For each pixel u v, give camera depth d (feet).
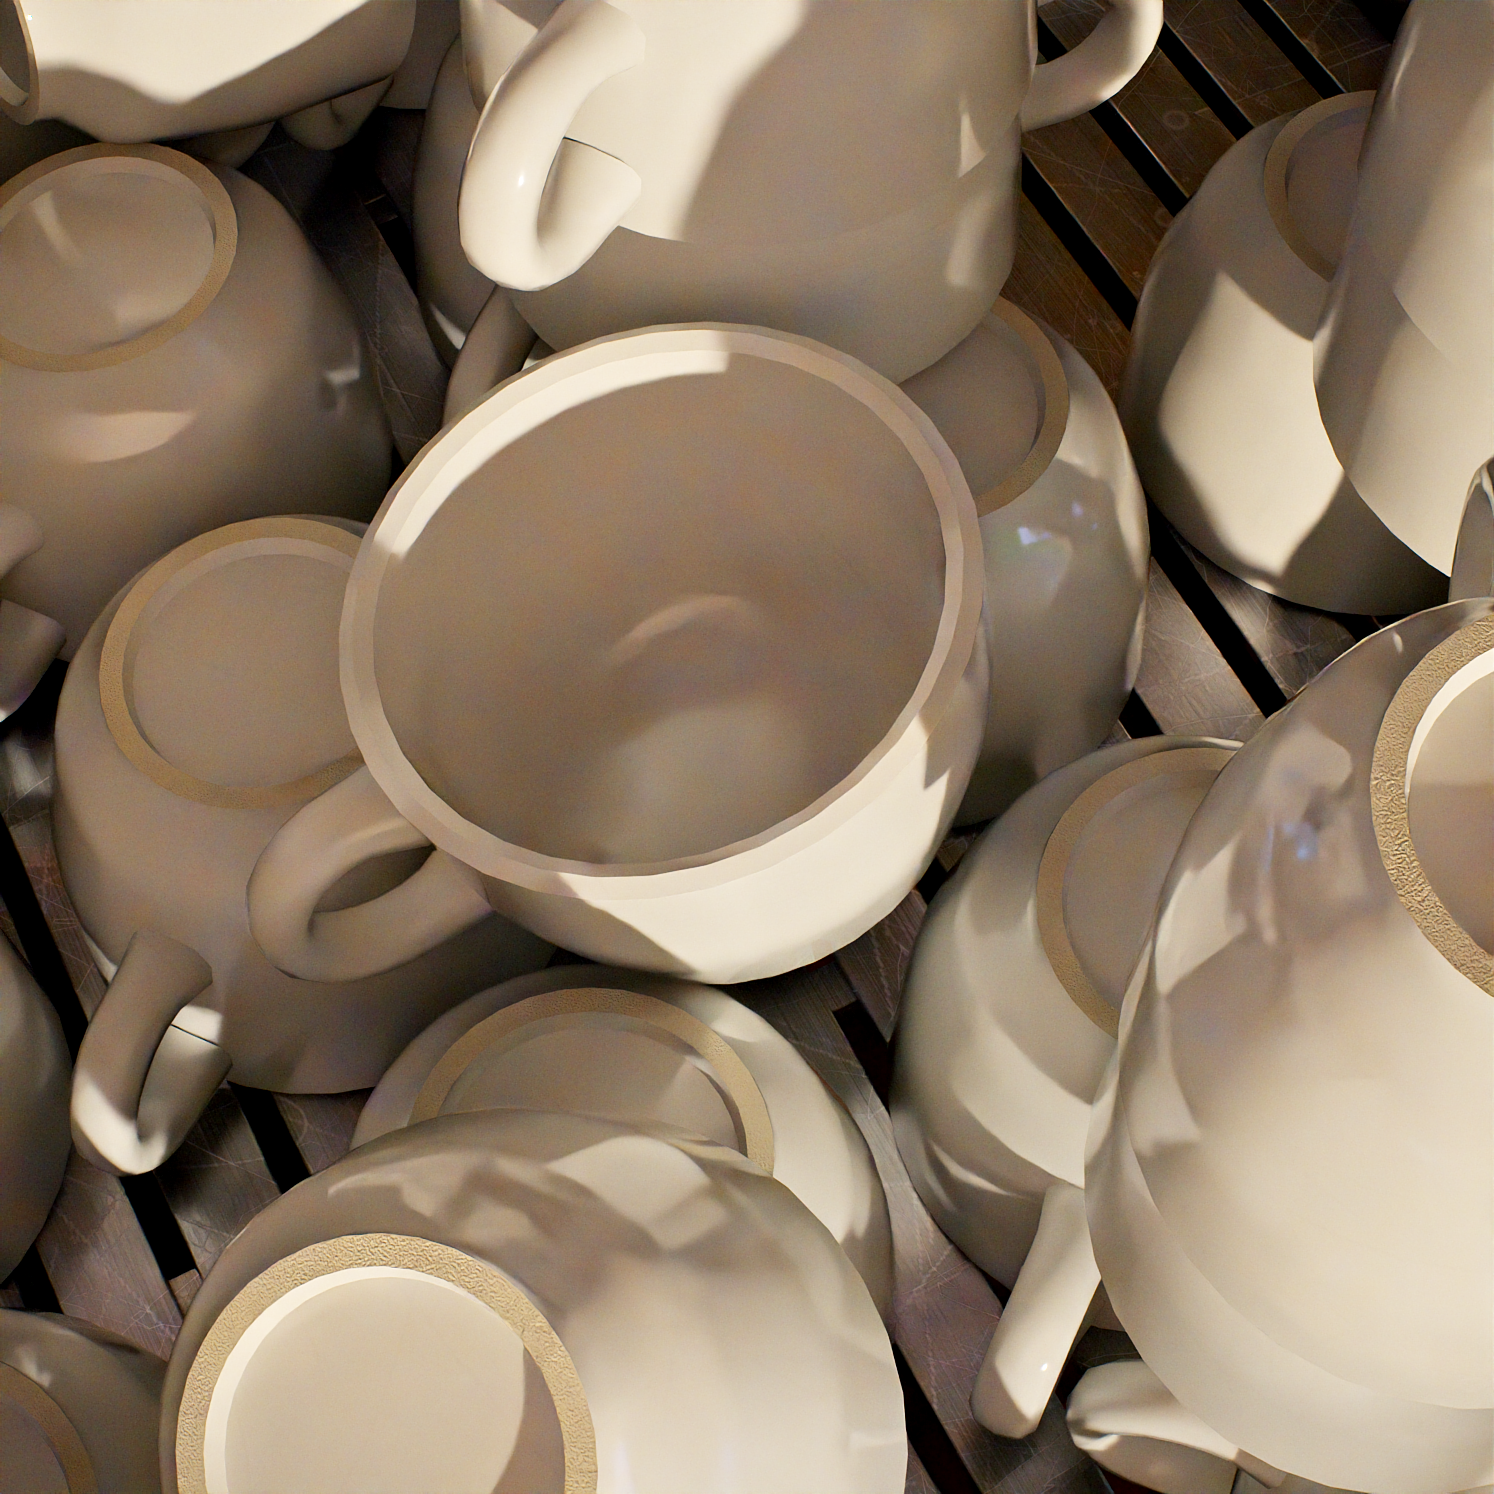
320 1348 0.914
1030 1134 1.201
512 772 1.257
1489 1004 0.800
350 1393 0.908
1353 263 1.254
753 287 1.242
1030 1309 1.174
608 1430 0.878
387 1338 0.908
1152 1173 0.971
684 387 1.210
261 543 1.296
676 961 1.134
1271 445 1.421
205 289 1.371
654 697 1.298
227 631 1.279
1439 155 1.102
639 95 1.133
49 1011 1.362
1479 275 1.108
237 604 1.287
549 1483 0.881
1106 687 1.411
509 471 1.220
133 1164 1.274
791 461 1.238
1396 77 1.139
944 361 1.351
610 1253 0.919
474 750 1.235
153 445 1.370
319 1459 0.906
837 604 1.281
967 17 1.141
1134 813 1.224
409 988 1.303
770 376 1.188
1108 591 1.362
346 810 1.125
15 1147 1.279
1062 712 1.386
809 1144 1.167
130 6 1.309
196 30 1.331
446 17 1.629
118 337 1.369
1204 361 1.433
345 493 1.485
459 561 1.223
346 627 1.154
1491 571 1.056
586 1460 0.869
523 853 1.085
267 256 1.411
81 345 1.367
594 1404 0.877
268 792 1.225
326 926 1.187
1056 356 1.340
